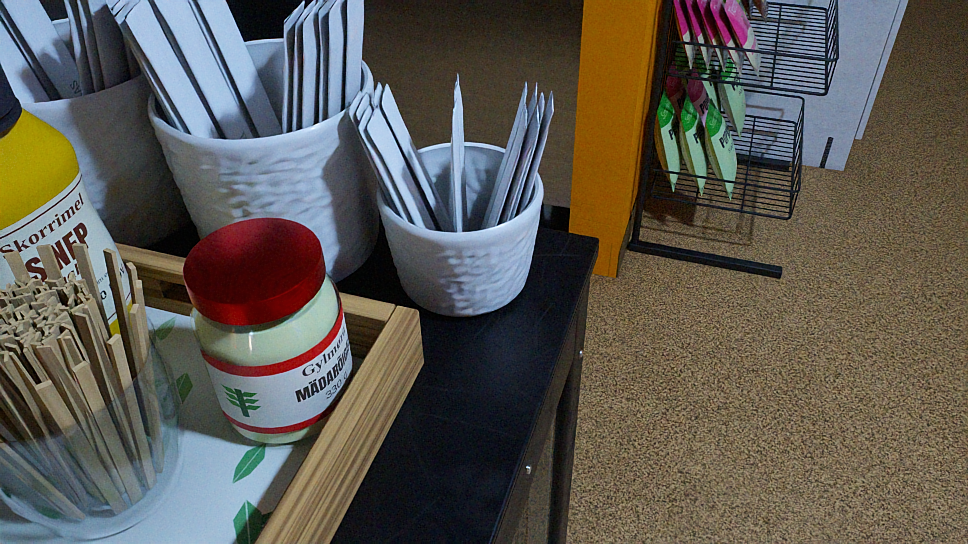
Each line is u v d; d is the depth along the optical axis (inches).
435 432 16.71
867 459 57.90
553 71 67.06
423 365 18.17
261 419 15.35
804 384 63.45
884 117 94.99
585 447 59.17
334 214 18.71
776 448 58.78
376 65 72.36
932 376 63.84
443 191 20.60
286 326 14.27
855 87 80.37
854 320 68.86
